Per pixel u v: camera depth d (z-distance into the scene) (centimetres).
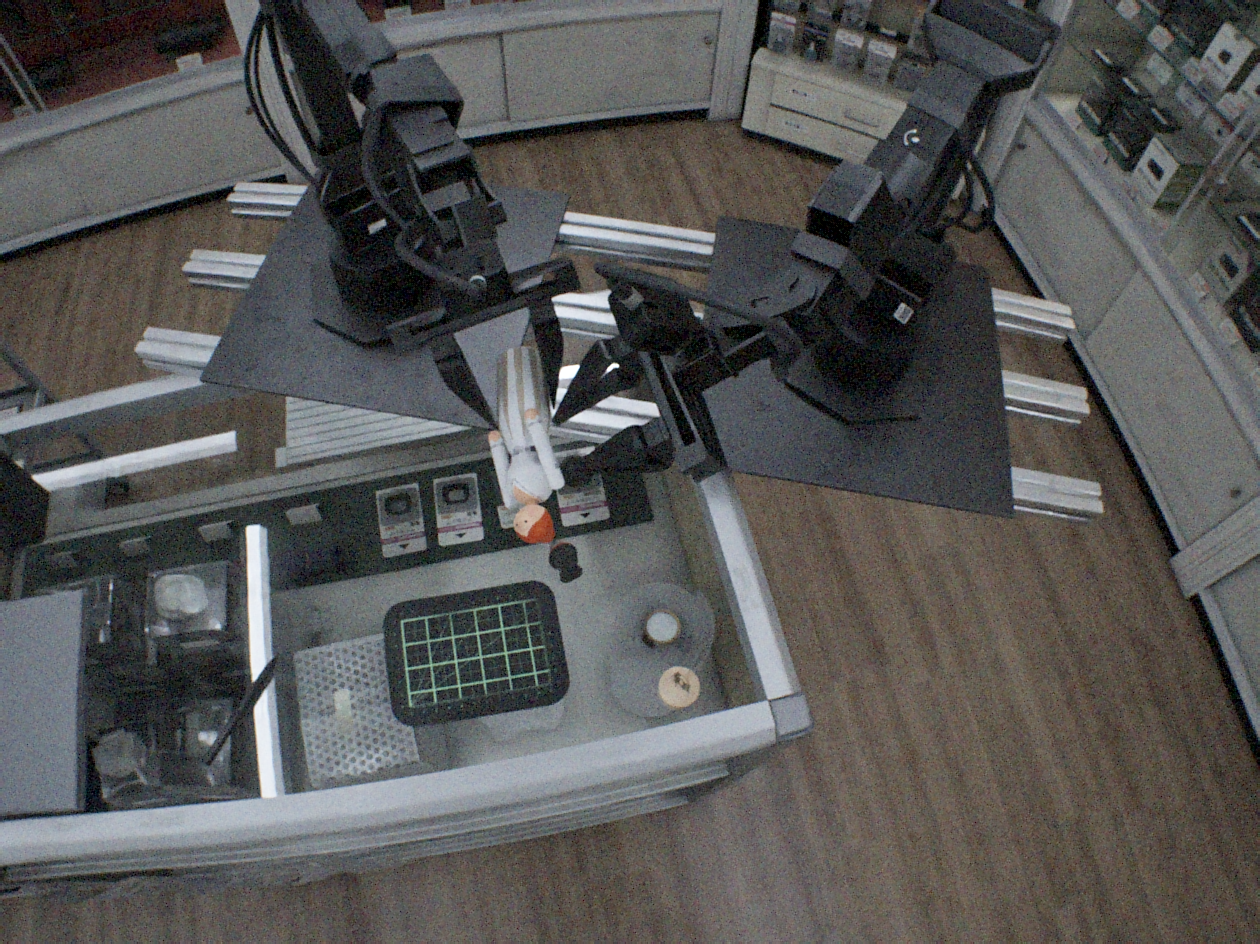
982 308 94.5
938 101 52.4
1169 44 149.7
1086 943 134.7
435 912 140.1
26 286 220.4
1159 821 147.4
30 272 223.7
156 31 192.7
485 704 73.5
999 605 175.2
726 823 151.0
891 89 221.0
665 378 58.6
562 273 58.7
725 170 246.8
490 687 74.3
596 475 121.7
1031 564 180.6
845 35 206.5
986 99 61.5
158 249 227.2
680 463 53.3
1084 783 153.1
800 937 139.0
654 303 47.3
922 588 177.3
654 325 46.3
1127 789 151.8
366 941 136.0
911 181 51.9
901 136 52.9
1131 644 169.7
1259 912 135.7
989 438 84.7
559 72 230.7
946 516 186.8
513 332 90.2
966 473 82.4
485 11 207.0
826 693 164.9
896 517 186.4
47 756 65.4
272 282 93.7
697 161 248.6
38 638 71.6
